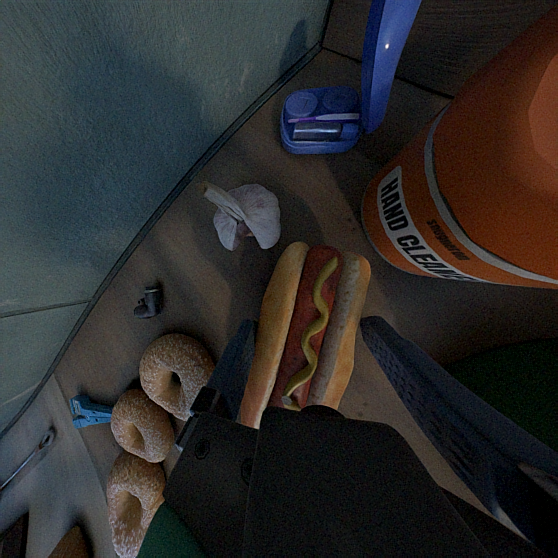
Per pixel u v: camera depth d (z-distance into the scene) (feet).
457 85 0.289
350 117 0.324
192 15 0.207
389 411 0.307
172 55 0.232
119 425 0.423
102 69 0.190
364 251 0.351
